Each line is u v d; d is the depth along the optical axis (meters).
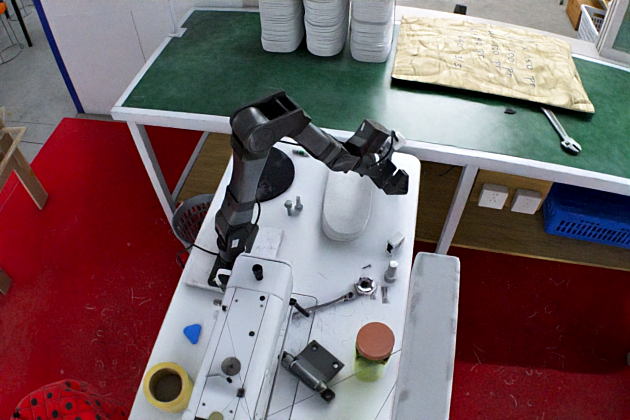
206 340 1.004
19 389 1.601
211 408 0.686
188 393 0.886
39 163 2.423
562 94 1.447
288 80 1.561
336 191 1.220
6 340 1.738
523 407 1.569
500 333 1.770
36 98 2.828
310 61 1.629
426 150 1.352
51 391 1.165
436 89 1.524
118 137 2.526
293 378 0.950
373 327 0.844
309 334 1.016
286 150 1.365
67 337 1.769
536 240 1.819
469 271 1.957
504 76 1.501
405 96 1.500
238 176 0.927
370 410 0.903
